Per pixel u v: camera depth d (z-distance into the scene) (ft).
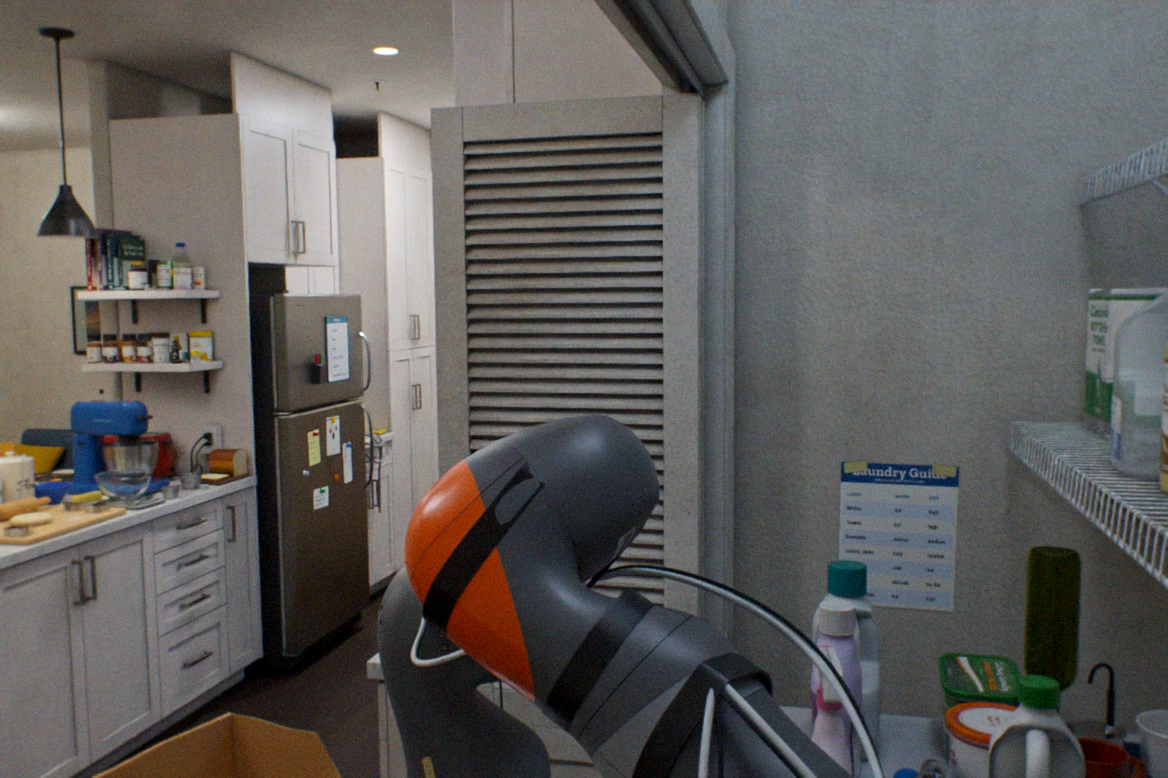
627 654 2.449
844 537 6.223
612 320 5.961
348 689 14.836
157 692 12.837
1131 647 5.917
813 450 6.222
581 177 5.879
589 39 6.532
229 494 14.324
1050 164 5.784
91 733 11.695
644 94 6.485
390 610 3.894
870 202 6.019
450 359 6.168
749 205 6.177
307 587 15.501
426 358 21.272
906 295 6.021
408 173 20.213
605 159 5.835
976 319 5.946
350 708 14.148
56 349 23.894
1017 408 5.940
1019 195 5.835
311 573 15.615
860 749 4.791
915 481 6.100
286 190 15.757
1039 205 5.816
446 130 6.045
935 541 6.105
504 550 2.569
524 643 2.502
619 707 2.419
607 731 2.434
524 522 2.599
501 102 9.268
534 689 2.536
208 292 14.480
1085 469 4.365
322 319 15.859
